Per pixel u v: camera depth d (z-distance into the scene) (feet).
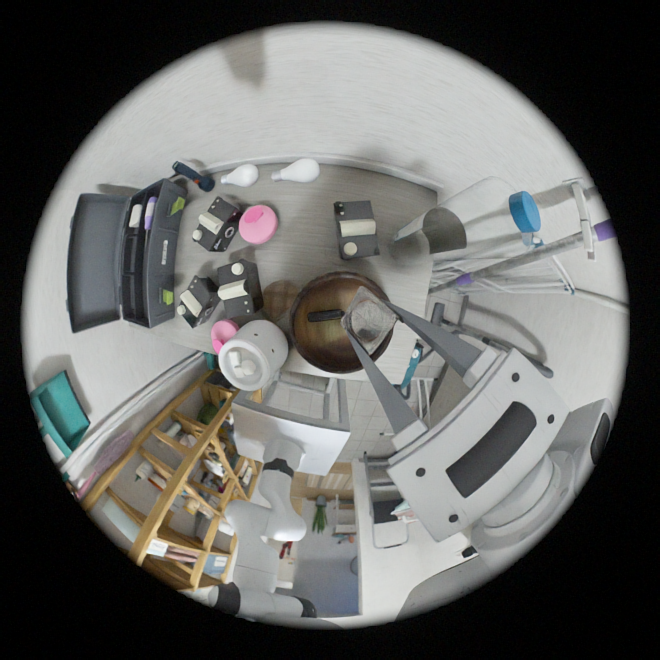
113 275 0.841
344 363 1.166
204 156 0.708
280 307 1.250
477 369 0.273
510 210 0.209
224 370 0.894
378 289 0.922
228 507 0.858
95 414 0.589
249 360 0.883
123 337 1.290
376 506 3.410
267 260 1.164
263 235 0.992
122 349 1.269
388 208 1.028
